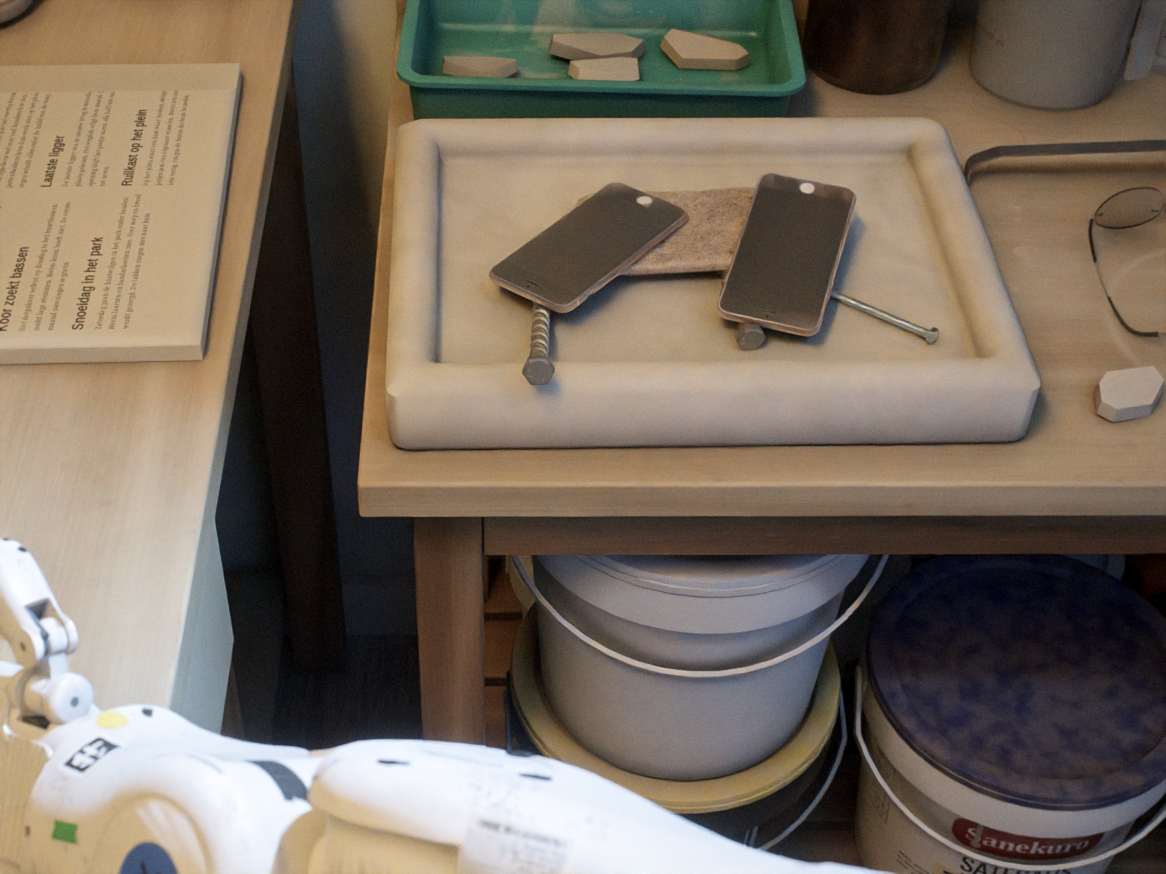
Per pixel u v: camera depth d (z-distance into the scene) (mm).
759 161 1237
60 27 1222
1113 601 1522
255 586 1882
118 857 508
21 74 1153
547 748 1384
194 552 856
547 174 1221
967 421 1056
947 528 1123
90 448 907
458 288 1123
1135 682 1457
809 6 1371
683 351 1081
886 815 1518
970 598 1522
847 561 1219
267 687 1780
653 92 1269
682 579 1174
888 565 1703
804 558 1189
